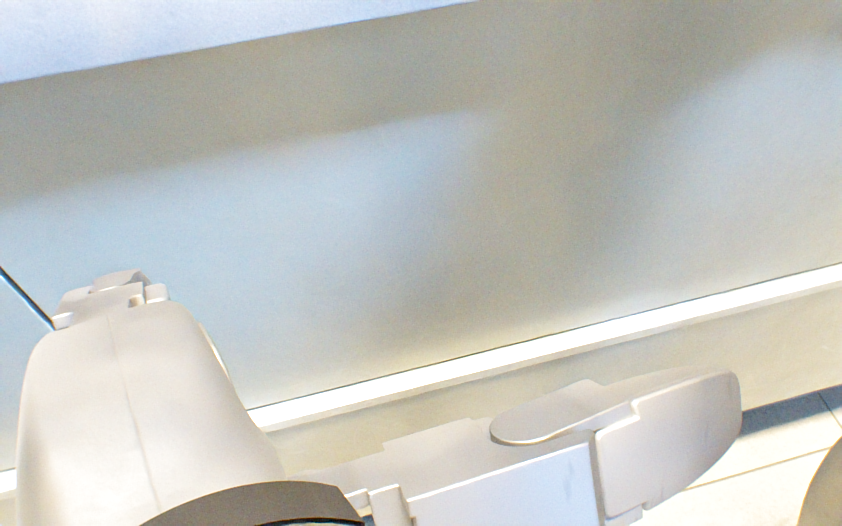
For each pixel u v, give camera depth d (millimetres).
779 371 675
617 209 390
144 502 90
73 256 306
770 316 550
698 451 133
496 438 120
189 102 256
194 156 278
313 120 279
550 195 362
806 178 417
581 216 386
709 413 134
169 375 111
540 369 514
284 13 209
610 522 128
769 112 354
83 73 236
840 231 488
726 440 139
